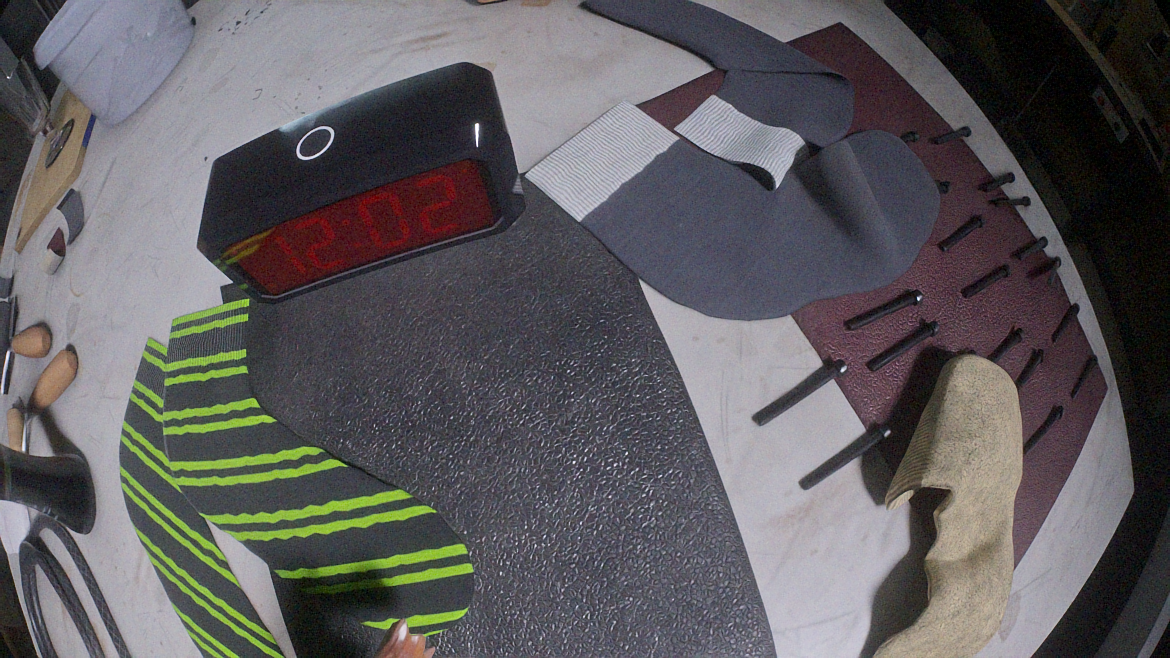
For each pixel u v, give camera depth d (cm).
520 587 21.5
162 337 25.8
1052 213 125.6
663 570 21.7
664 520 22.5
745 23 31.4
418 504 22.6
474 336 25.4
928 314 25.4
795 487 22.8
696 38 30.6
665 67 31.2
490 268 26.6
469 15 33.6
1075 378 23.6
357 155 19.3
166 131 32.1
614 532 22.3
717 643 20.2
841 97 30.2
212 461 23.1
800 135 27.8
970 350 24.0
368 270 25.2
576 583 21.6
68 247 29.0
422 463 23.4
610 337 25.3
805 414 23.9
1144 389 94.2
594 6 32.4
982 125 30.7
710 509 22.6
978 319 25.2
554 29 32.6
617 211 27.2
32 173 35.0
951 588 17.6
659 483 23.0
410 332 25.5
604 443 23.7
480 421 24.1
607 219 27.1
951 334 25.0
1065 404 23.0
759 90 30.2
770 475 23.1
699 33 30.6
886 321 25.3
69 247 29.0
